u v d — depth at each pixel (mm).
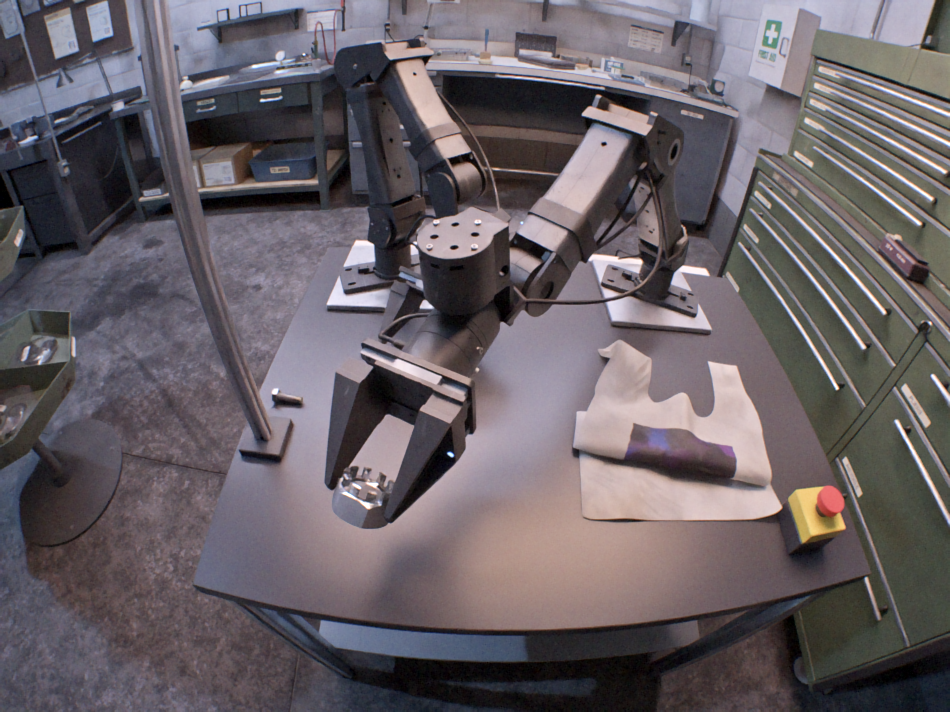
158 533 1141
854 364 830
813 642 781
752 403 637
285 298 2022
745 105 2082
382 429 578
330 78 2439
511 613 415
